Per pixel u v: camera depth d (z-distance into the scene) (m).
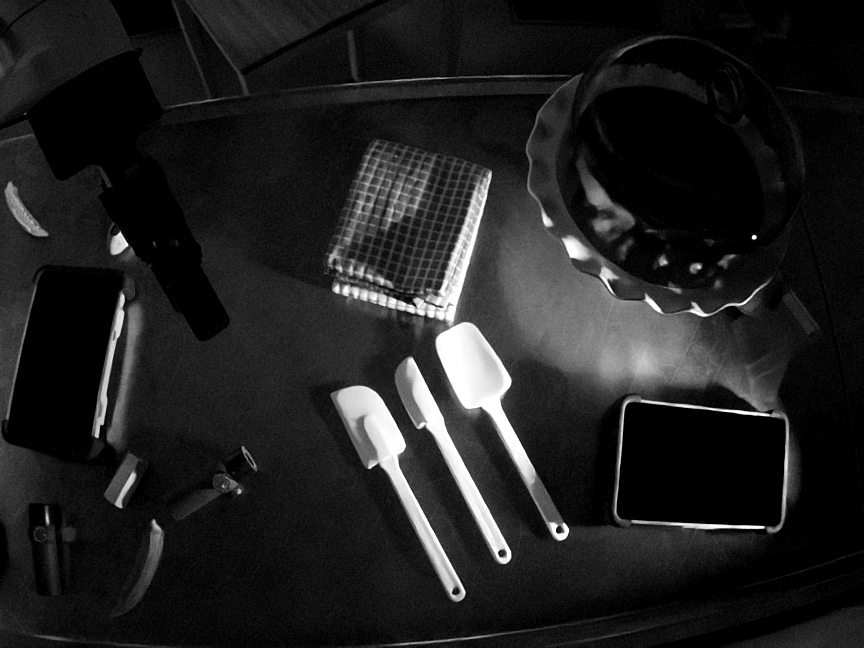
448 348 0.722
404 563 0.670
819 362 0.744
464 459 0.703
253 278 0.756
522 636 0.625
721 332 0.751
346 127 0.816
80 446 0.657
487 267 0.766
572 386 0.729
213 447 0.699
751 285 0.634
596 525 0.685
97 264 0.757
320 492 0.689
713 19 1.953
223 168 0.797
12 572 0.644
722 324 0.754
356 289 0.729
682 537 0.682
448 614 0.656
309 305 0.748
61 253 0.760
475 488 0.687
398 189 0.715
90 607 0.640
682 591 0.664
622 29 1.999
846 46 2.065
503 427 0.705
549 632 0.627
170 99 1.876
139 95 0.321
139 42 1.948
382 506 0.687
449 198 0.714
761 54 2.009
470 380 0.714
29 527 0.630
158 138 0.809
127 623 0.638
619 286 0.636
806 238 0.794
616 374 0.734
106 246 0.764
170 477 0.688
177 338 0.733
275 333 0.738
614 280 0.637
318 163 0.800
